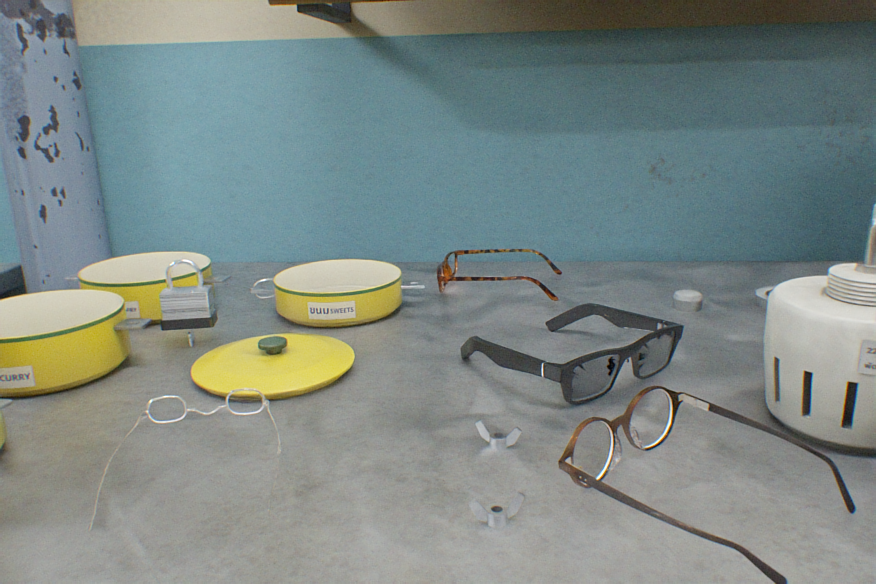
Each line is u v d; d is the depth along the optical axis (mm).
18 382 592
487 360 656
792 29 908
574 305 805
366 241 1037
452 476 467
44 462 498
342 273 872
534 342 697
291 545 402
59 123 930
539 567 379
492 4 932
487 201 1004
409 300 839
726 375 610
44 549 404
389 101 978
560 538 402
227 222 1048
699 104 943
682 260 1003
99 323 623
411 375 628
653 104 948
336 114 989
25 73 899
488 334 722
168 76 996
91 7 979
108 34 987
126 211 1057
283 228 1042
